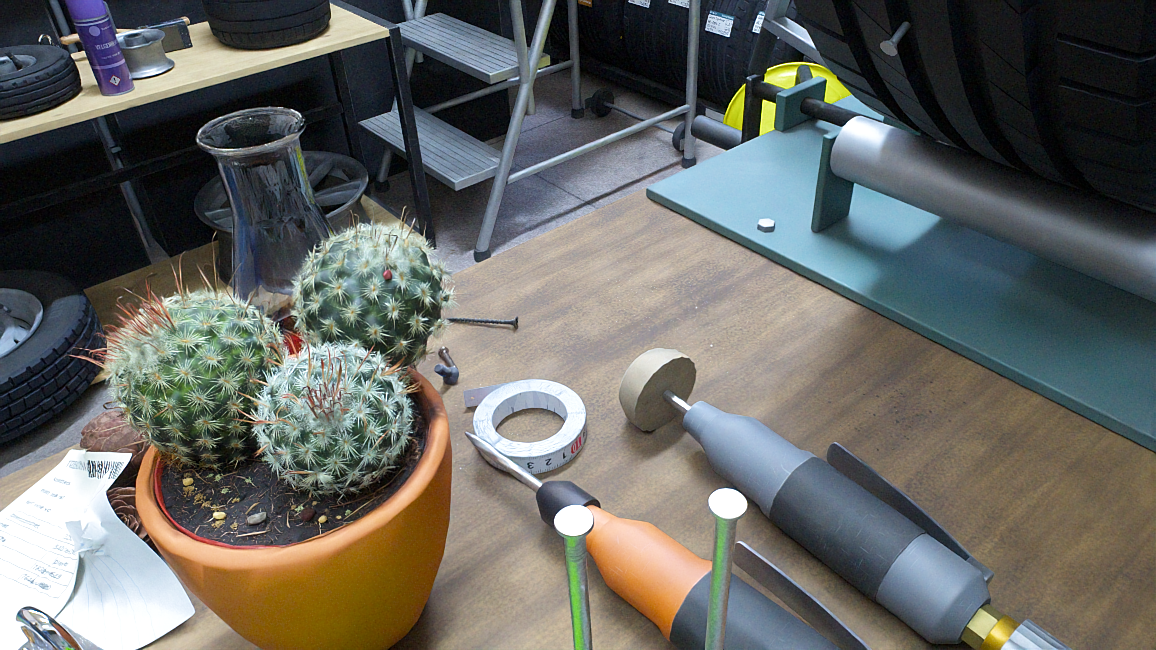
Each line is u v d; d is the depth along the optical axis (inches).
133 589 15.87
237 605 12.05
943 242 24.23
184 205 93.37
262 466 12.98
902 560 14.44
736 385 20.33
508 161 87.46
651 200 27.77
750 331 21.98
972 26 14.58
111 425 18.09
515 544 16.84
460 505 17.71
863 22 16.06
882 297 22.24
